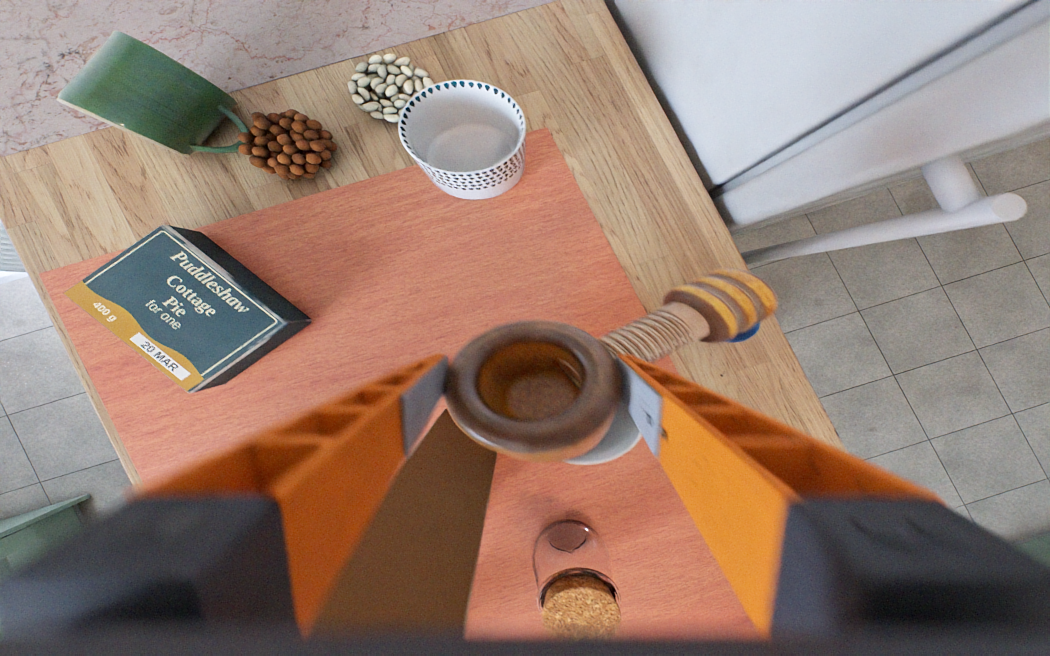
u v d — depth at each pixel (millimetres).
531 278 370
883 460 1281
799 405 371
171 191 369
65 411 1250
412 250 370
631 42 394
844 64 215
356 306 367
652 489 366
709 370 371
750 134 305
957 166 223
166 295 323
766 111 280
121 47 284
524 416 158
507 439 109
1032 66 151
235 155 371
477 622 360
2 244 821
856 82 214
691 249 374
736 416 78
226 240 367
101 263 365
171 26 372
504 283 370
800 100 251
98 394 362
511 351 142
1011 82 159
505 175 325
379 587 146
